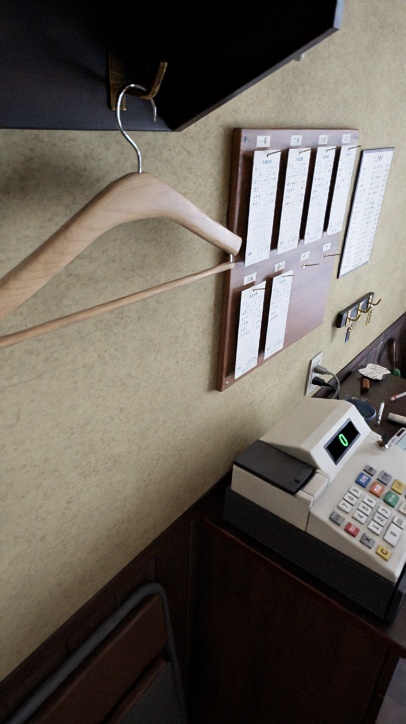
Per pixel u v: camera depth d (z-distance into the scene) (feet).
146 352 2.292
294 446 3.059
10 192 1.487
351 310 4.539
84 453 2.167
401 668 5.369
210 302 2.605
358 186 3.736
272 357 3.405
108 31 1.517
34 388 1.812
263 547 3.112
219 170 2.292
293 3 1.445
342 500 2.866
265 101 2.413
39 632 2.337
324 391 4.806
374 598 2.677
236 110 2.250
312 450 3.021
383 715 4.952
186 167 2.096
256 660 3.544
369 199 4.030
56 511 2.144
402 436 4.173
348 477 3.059
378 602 2.670
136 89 1.546
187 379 2.672
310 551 2.860
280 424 3.394
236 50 1.601
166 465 2.795
